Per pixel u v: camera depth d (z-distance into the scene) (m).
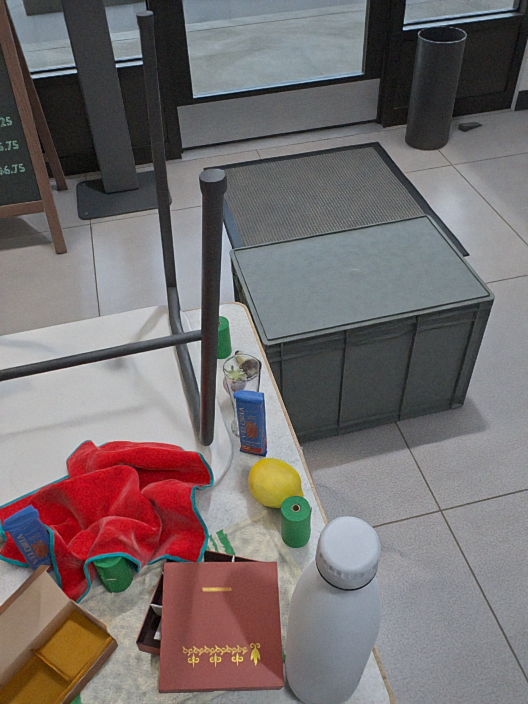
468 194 2.707
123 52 4.043
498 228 2.523
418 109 2.882
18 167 2.335
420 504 1.661
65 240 2.582
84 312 2.259
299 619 0.518
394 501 1.670
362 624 0.493
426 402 1.838
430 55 2.703
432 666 1.379
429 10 4.378
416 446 1.792
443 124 2.911
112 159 2.692
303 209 2.663
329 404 1.733
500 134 3.074
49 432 0.908
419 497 1.676
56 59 4.003
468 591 1.492
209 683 0.637
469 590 1.494
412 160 2.930
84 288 2.356
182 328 1.029
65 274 2.421
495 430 1.821
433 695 1.338
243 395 0.805
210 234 0.560
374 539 0.449
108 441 0.892
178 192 2.811
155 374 0.980
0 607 0.638
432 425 1.842
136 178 2.779
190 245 2.523
